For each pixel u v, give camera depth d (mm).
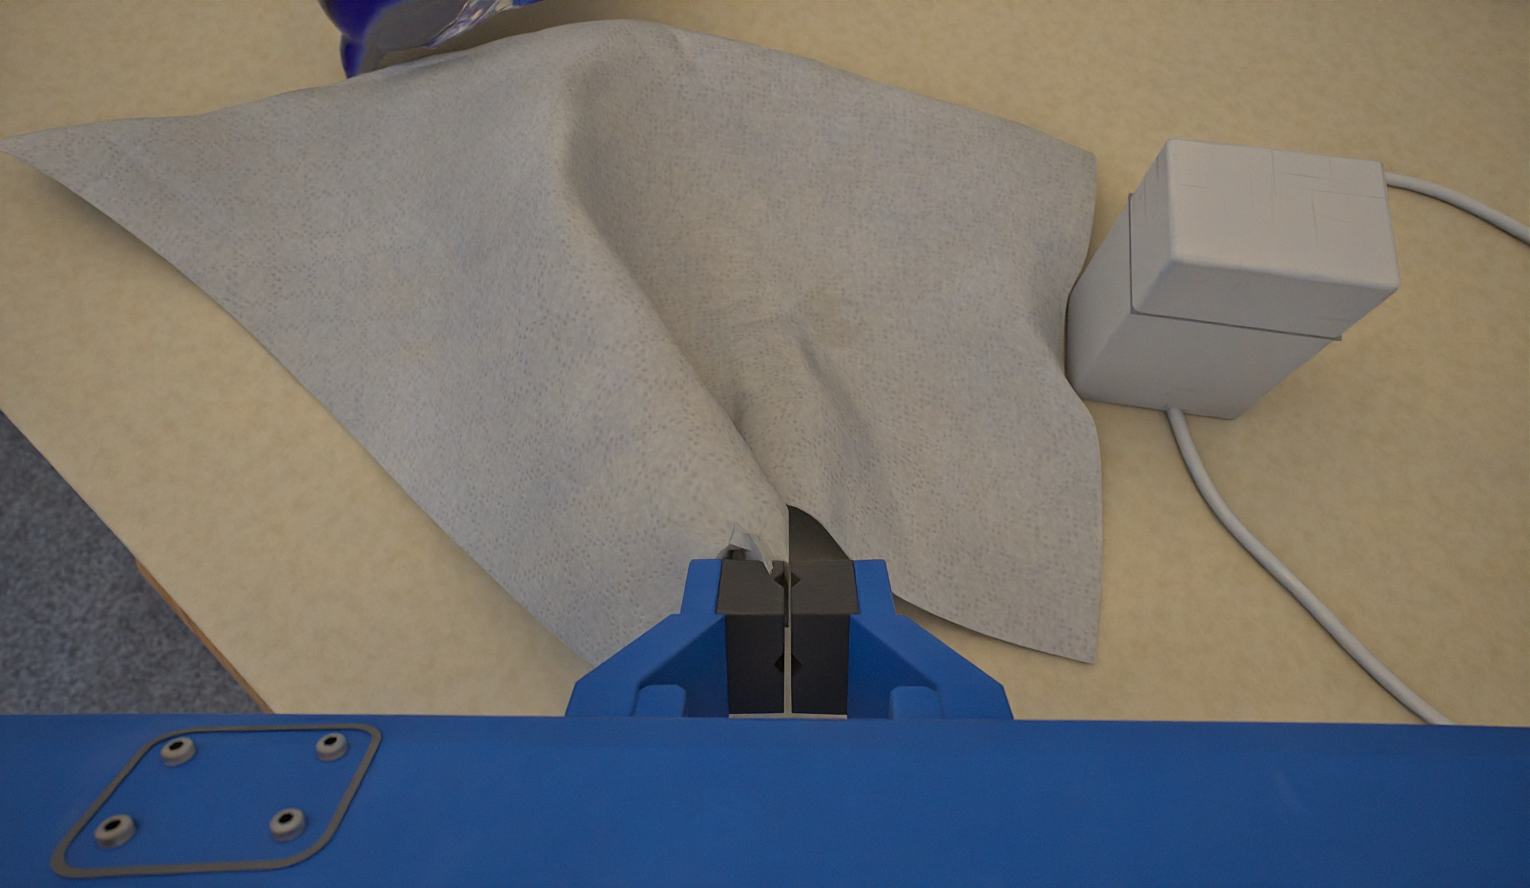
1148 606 206
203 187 234
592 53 219
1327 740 90
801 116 244
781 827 80
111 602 927
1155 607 206
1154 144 257
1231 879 75
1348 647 201
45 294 232
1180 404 219
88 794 85
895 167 241
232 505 211
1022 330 221
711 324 223
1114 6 277
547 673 198
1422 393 228
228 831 81
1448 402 227
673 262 236
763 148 244
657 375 165
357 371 222
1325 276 168
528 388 180
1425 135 260
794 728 93
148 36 265
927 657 115
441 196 226
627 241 231
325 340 226
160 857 78
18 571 938
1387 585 209
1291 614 206
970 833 79
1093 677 200
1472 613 207
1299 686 200
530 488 178
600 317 172
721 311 227
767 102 244
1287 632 204
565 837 80
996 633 201
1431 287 240
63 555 945
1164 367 205
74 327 228
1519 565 211
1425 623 206
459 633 201
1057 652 200
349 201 236
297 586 204
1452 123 262
